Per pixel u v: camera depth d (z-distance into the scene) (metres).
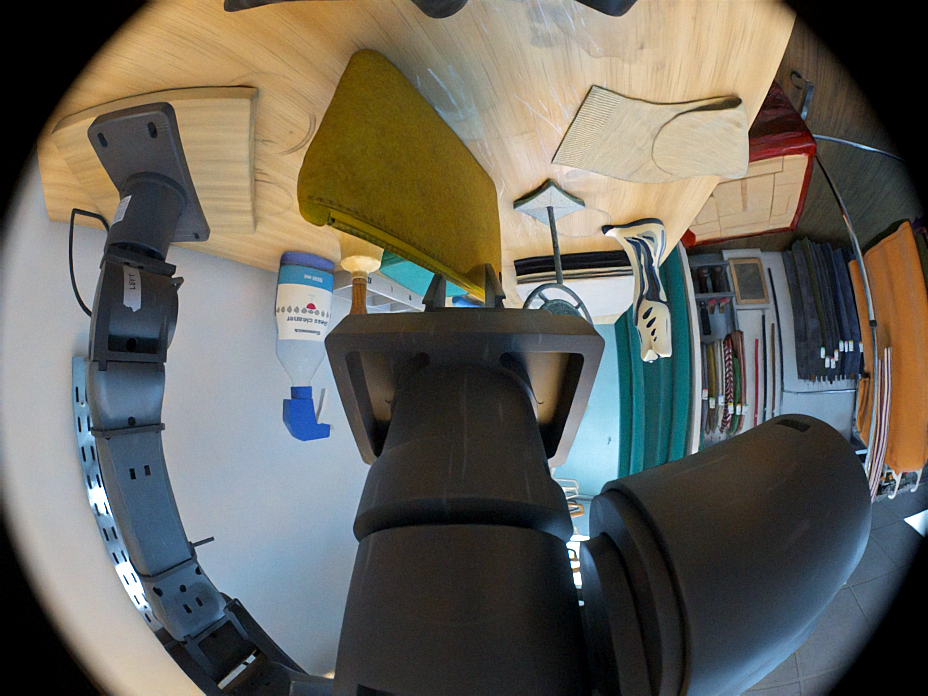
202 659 0.051
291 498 0.376
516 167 0.189
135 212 0.070
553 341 0.088
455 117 0.134
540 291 0.215
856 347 0.524
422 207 0.115
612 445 2.280
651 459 1.185
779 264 1.201
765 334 1.300
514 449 0.062
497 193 0.229
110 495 0.054
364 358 0.108
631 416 1.274
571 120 0.129
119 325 0.070
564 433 0.113
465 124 0.141
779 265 1.203
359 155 0.078
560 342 0.089
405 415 0.081
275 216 0.219
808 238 0.805
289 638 0.274
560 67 0.085
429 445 0.061
